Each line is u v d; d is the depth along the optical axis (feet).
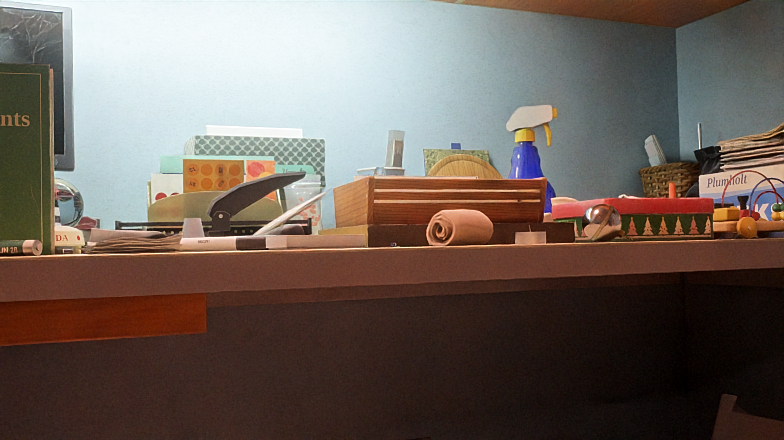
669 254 3.017
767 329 5.277
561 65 5.618
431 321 5.141
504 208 3.457
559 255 2.818
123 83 4.433
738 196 4.016
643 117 5.895
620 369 5.730
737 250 3.156
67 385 4.264
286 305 4.761
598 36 5.757
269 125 4.758
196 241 2.965
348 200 3.570
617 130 5.795
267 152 4.335
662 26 5.973
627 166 5.820
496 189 3.430
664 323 5.906
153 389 4.440
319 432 4.815
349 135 4.960
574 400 5.562
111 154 4.395
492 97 5.383
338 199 3.760
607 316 5.701
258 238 2.920
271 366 4.711
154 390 4.442
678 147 6.020
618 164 5.788
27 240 2.221
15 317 2.482
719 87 5.647
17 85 2.444
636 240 3.335
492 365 5.310
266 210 4.133
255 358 4.675
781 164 4.042
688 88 5.932
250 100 4.717
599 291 5.680
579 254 2.852
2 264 2.110
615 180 5.772
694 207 3.410
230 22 4.686
